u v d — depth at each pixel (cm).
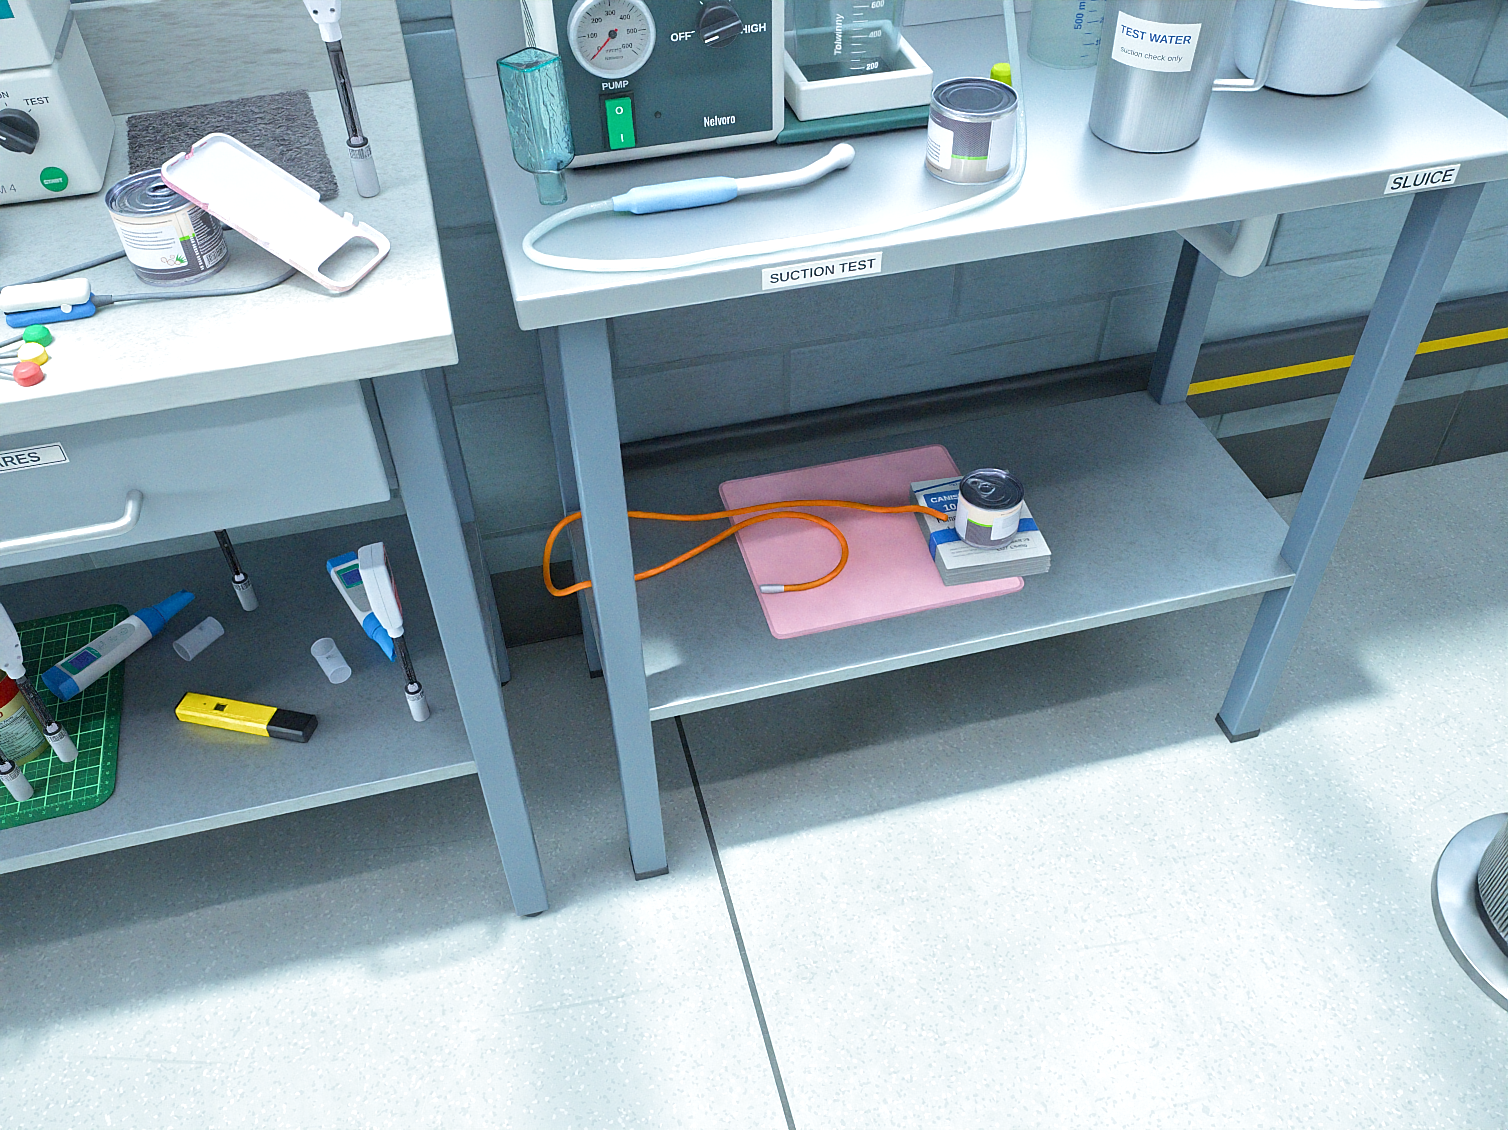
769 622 146.8
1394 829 163.7
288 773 132.8
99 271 101.6
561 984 149.9
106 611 149.5
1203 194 108.1
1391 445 207.8
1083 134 116.2
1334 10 112.6
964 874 159.8
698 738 175.6
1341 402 137.6
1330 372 188.9
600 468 113.7
